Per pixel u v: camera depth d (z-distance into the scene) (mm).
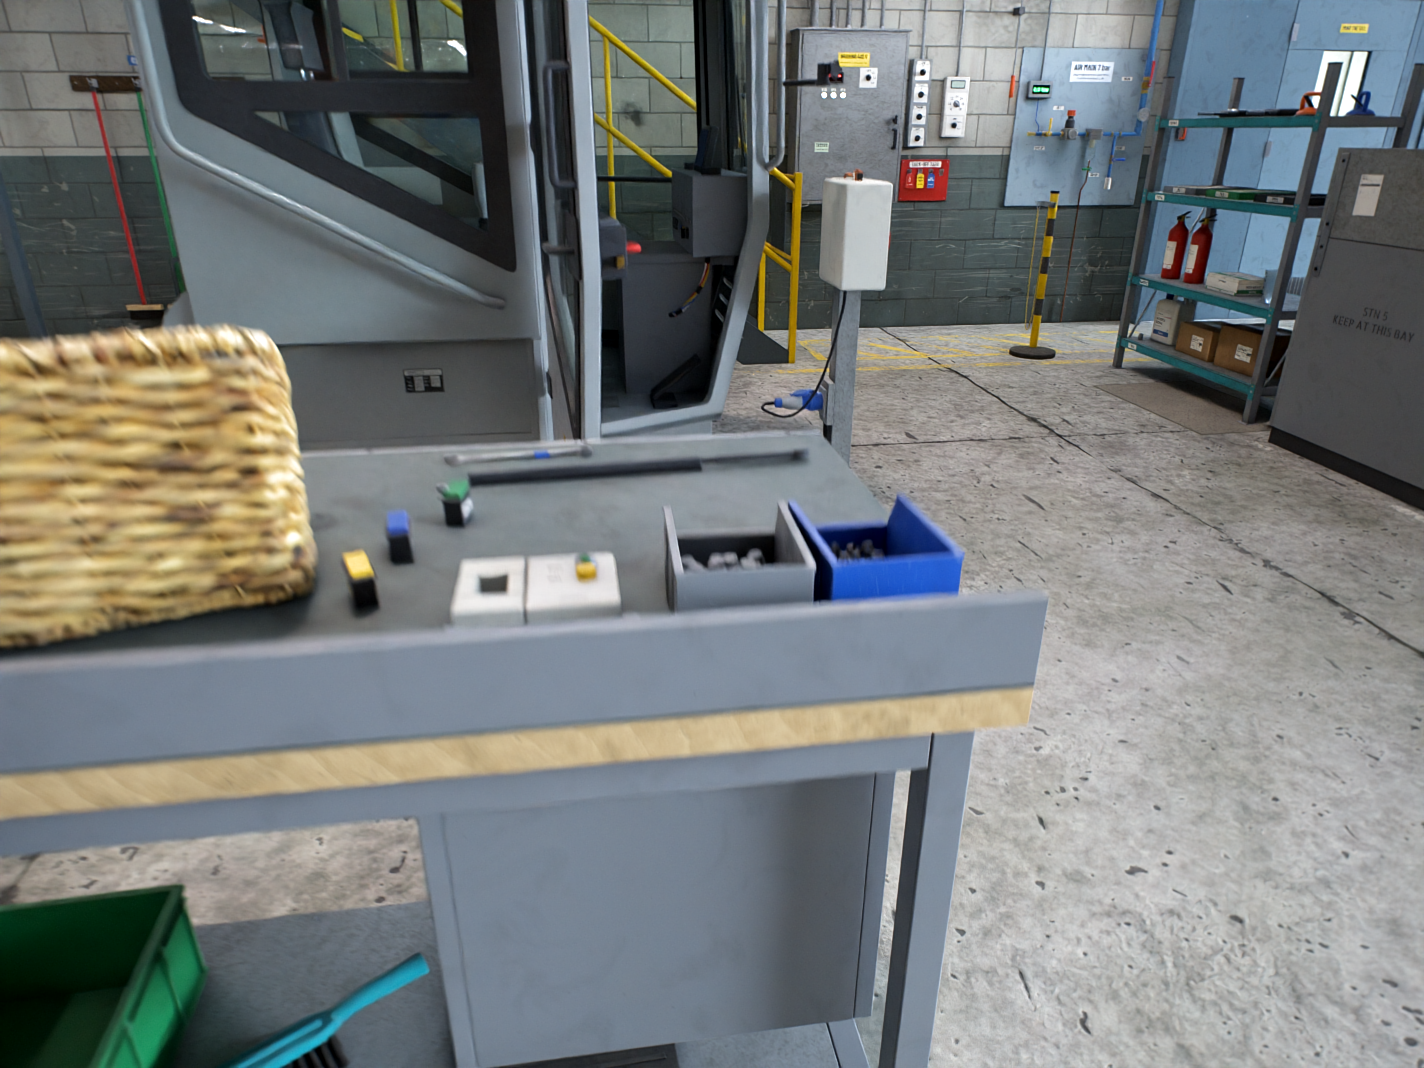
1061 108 6176
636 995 955
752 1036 1232
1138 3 5999
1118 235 6598
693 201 2891
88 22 5213
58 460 759
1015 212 6422
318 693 657
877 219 2652
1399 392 3486
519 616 767
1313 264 3855
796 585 764
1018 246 6521
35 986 1266
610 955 927
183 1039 1226
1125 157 6372
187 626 835
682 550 924
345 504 1108
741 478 1194
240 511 825
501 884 870
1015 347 5832
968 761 811
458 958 899
